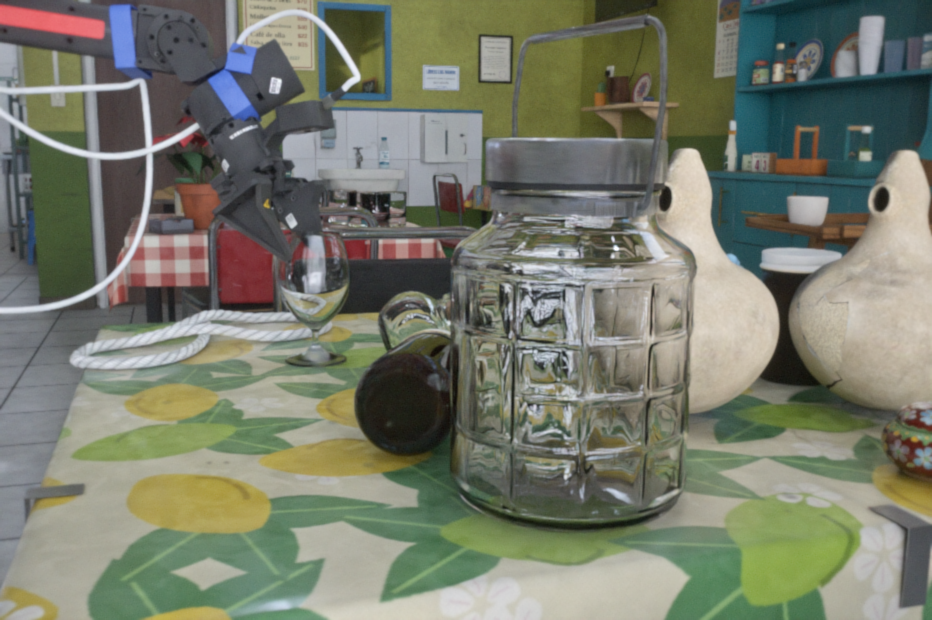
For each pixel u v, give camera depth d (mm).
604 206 519
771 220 2677
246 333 1042
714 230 4020
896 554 551
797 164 3552
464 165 6080
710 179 4032
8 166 8376
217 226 2024
